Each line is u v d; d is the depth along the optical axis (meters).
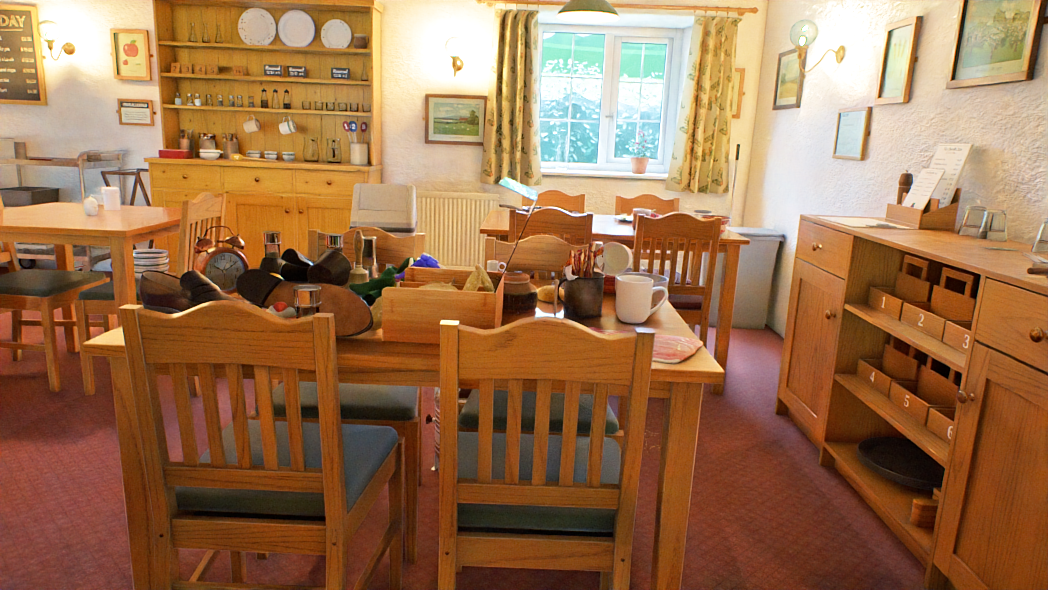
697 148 5.093
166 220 3.035
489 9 5.056
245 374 1.386
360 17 5.068
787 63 4.508
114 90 5.240
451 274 1.619
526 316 1.670
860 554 2.093
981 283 1.761
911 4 3.057
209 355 1.237
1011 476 1.636
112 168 5.366
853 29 3.613
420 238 2.212
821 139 3.957
